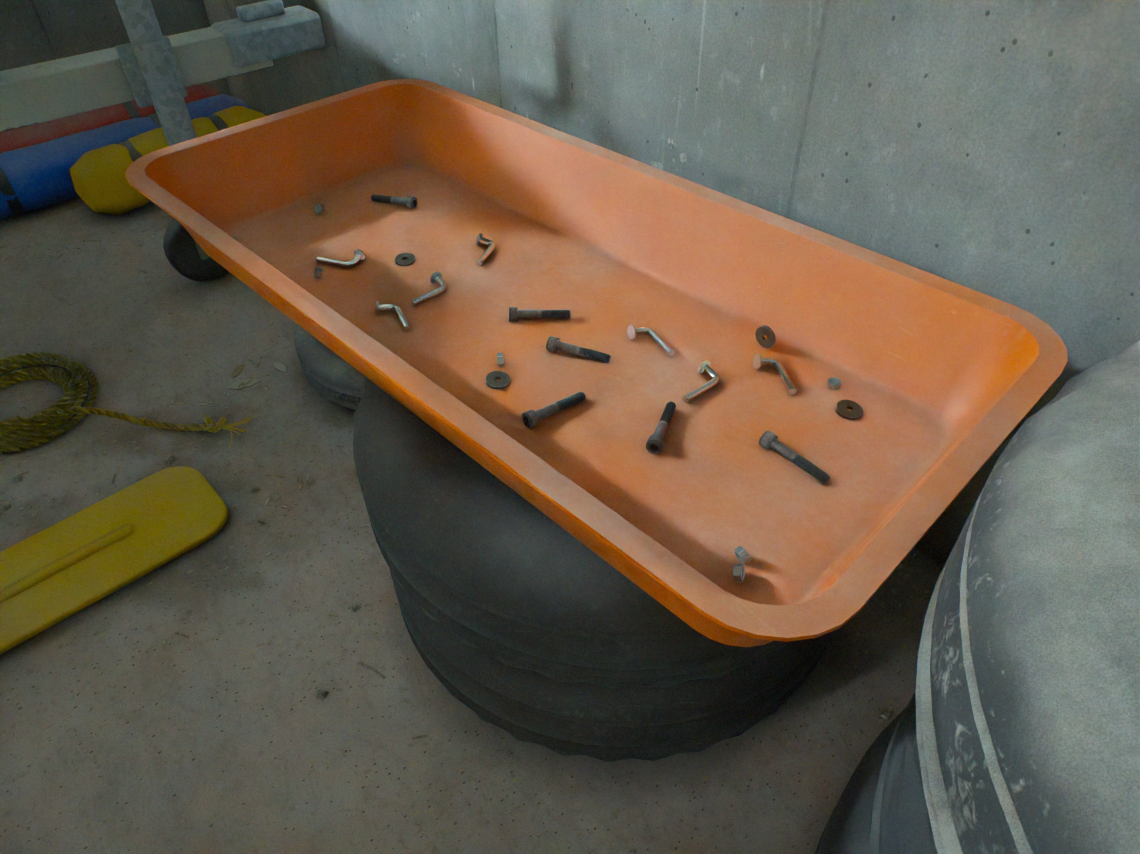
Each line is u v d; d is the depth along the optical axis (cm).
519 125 103.6
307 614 102.7
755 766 87.0
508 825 82.8
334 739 90.0
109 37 211.6
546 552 65.0
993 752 33.7
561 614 64.3
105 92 139.6
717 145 103.9
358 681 95.4
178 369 142.0
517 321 88.3
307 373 131.7
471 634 72.4
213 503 114.9
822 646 87.2
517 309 87.3
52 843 82.1
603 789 85.4
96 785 86.5
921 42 78.2
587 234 100.5
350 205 110.0
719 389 78.9
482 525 67.1
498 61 131.5
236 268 91.3
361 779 86.6
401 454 73.6
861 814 65.9
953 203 83.1
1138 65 65.7
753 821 82.7
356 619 102.0
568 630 65.5
